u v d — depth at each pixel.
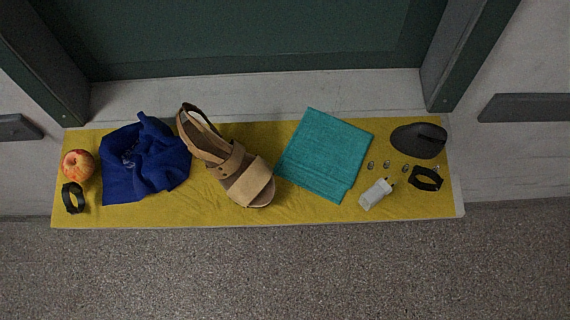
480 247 1.803
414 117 0.990
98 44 0.913
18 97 0.891
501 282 1.744
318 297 1.755
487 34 0.715
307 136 0.976
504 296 1.722
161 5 0.812
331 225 1.862
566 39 0.742
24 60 0.746
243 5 0.824
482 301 1.720
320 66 1.024
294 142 0.971
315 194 0.931
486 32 0.710
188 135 0.869
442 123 0.984
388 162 0.928
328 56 0.987
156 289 1.782
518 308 1.700
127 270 1.814
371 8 0.839
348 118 0.994
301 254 1.821
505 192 1.676
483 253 1.793
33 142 1.114
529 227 1.824
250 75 1.046
